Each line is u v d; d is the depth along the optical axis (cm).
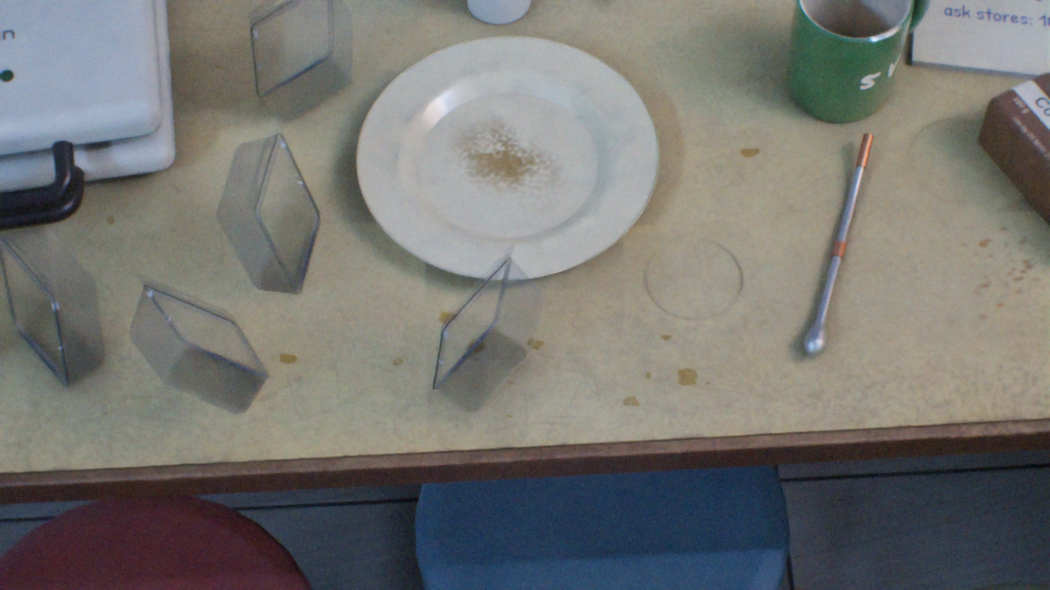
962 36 129.7
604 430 114.1
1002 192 123.0
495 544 140.9
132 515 143.2
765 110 127.4
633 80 129.2
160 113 120.1
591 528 141.4
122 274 121.6
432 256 119.5
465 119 127.1
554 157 125.1
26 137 118.7
